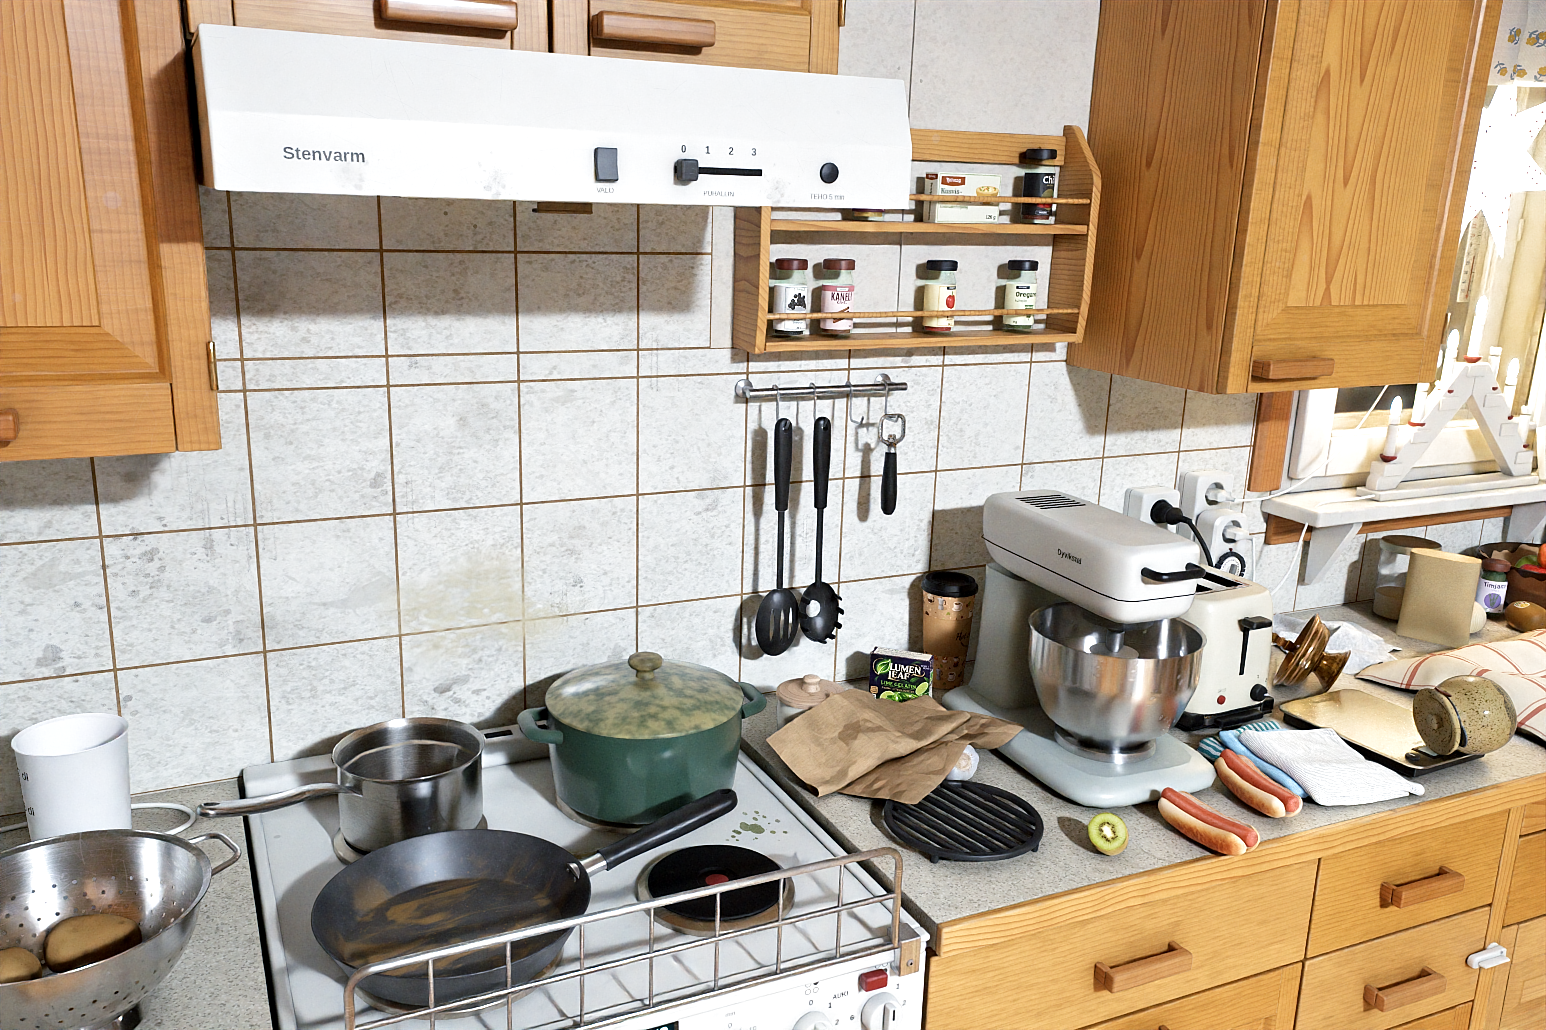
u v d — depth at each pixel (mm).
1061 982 1357
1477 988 1705
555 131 1016
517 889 1275
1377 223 1646
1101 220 1788
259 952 1172
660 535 1666
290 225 1383
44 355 1041
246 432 1416
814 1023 1197
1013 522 1628
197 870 1114
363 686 1543
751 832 1443
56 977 956
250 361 1399
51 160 1005
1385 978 1610
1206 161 1604
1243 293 1578
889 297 1728
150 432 1081
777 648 1694
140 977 1008
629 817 1410
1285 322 1627
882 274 1714
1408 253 1684
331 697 1530
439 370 1490
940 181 1656
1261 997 1512
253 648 1476
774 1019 1194
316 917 1155
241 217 1361
